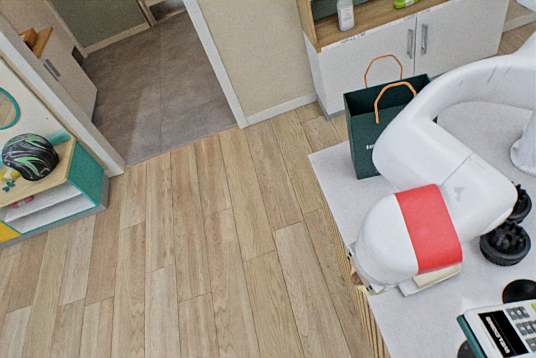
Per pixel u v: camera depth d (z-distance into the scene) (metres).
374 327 0.922
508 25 2.505
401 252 0.302
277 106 2.580
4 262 2.459
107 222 2.427
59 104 2.177
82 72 3.266
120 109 3.287
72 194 2.276
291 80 2.457
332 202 0.943
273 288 1.818
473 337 0.472
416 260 0.299
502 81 0.340
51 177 2.140
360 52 2.050
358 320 1.612
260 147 2.476
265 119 2.644
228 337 1.723
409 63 2.185
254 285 1.856
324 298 1.717
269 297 1.794
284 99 2.561
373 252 0.314
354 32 1.970
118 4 3.993
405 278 0.347
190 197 2.362
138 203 2.459
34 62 2.018
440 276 0.749
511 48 2.418
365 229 0.323
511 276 0.713
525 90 0.340
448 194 0.318
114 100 3.420
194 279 1.972
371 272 0.373
